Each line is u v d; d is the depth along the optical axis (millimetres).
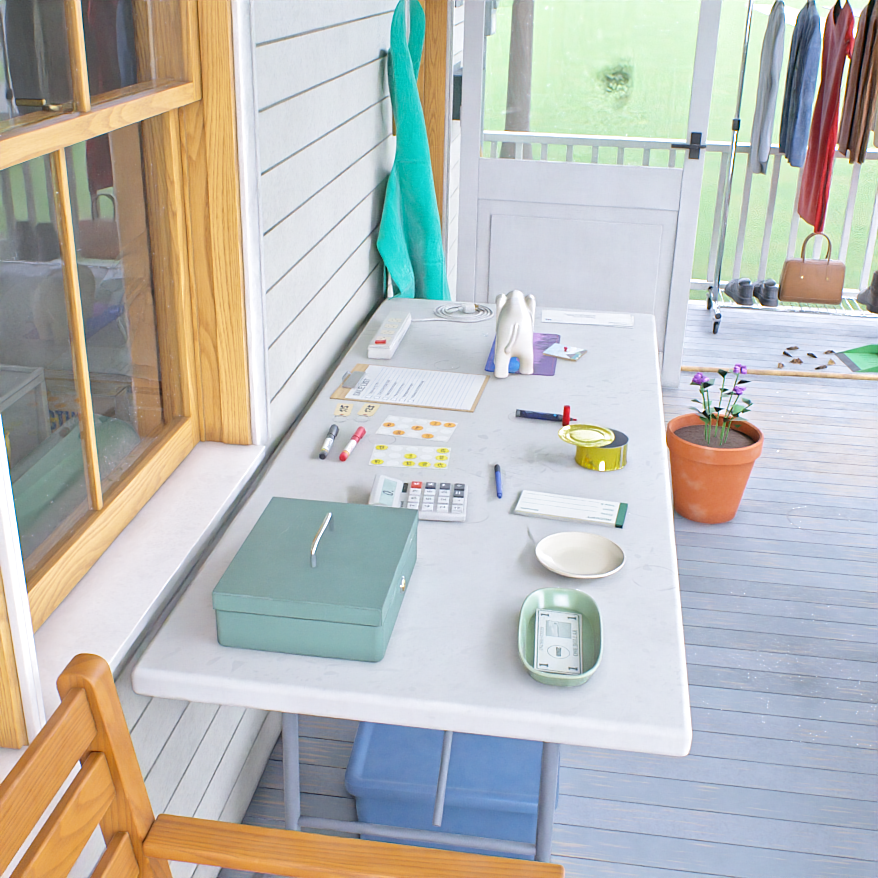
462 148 4373
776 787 2424
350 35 2694
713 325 5270
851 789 2422
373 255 3187
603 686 1517
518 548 1862
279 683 1508
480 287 4589
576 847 2249
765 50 5053
